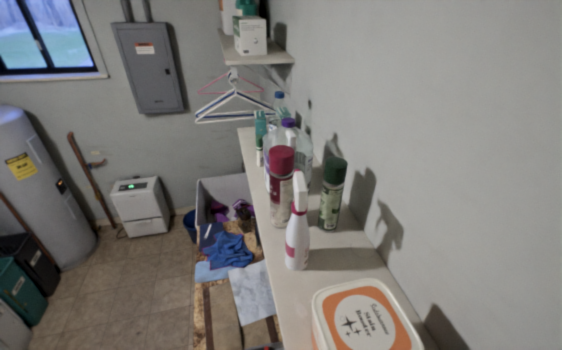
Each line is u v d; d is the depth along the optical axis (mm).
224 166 2830
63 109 2163
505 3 334
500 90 354
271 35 1678
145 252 2597
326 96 934
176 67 2174
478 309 430
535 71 312
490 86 366
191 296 2239
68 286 2291
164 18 1982
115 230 2821
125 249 2622
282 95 1012
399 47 535
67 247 2346
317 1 907
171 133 2490
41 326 2020
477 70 381
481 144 389
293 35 1224
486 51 365
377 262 694
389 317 443
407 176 561
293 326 558
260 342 1109
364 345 407
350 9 702
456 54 411
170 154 2606
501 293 388
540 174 320
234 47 1441
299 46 1158
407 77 524
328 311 449
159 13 1958
